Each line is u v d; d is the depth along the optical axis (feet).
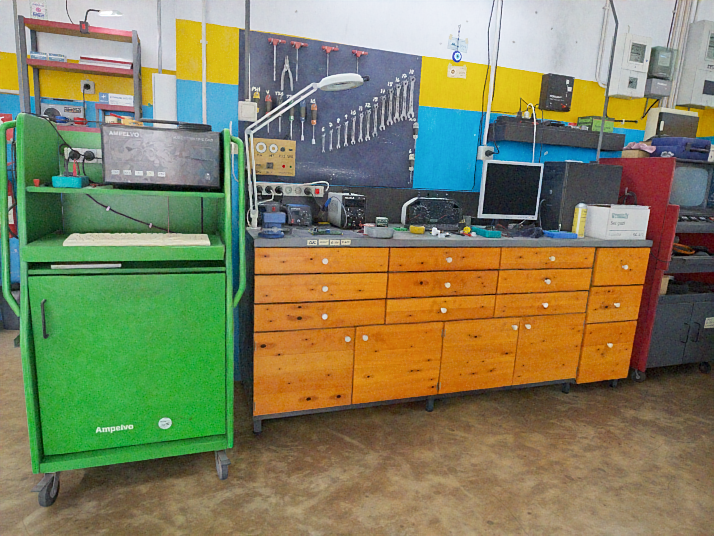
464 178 9.650
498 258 7.760
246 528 5.287
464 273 7.602
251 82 7.897
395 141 8.941
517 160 9.979
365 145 8.764
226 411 6.016
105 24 10.928
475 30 9.078
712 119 11.250
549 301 8.301
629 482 6.478
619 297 8.842
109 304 5.327
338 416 7.831
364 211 7.949
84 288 5.209
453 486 6.208
